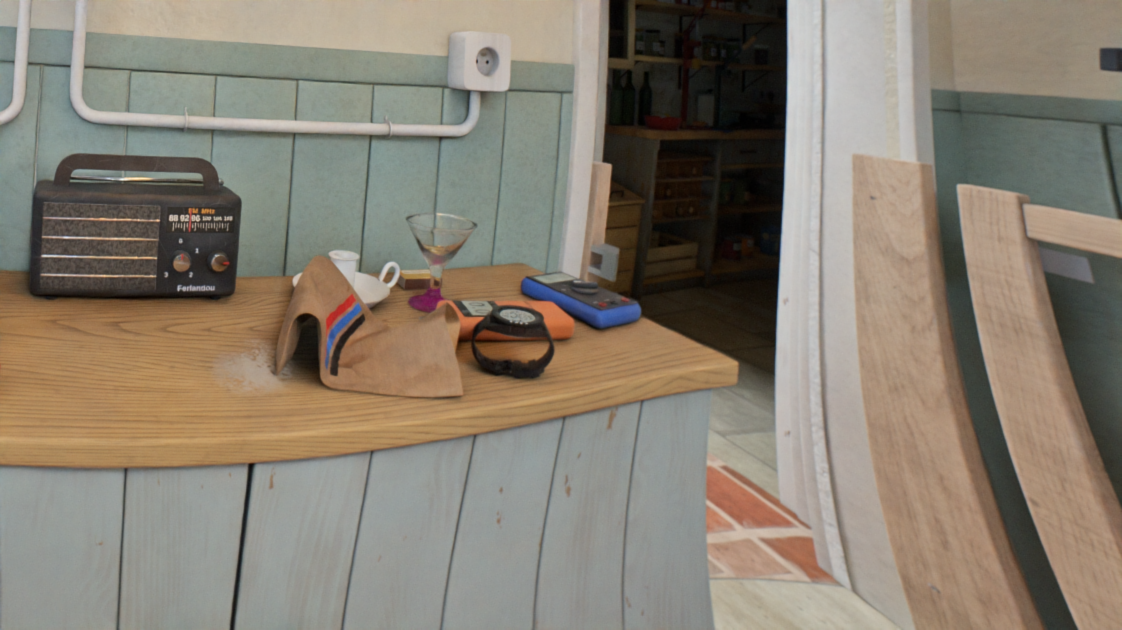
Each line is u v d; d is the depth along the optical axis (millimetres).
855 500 1068
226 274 695
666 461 484
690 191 2729
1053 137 961
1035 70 978
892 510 1013
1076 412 882
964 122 1027
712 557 1094
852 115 1084
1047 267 895
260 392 481
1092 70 944
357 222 823
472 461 453
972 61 1028
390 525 440
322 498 433
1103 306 937
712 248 2649
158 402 458
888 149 1028
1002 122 996
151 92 791
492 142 857
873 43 1060
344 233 819
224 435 414
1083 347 950
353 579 433
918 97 1003
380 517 439
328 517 433
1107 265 933
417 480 445
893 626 1046
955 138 1025
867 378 1027
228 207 699
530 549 459
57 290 658
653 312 2397
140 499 413
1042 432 897
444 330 507
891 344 1001
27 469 402
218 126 781
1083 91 949
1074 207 948
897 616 1046
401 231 831
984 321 923
